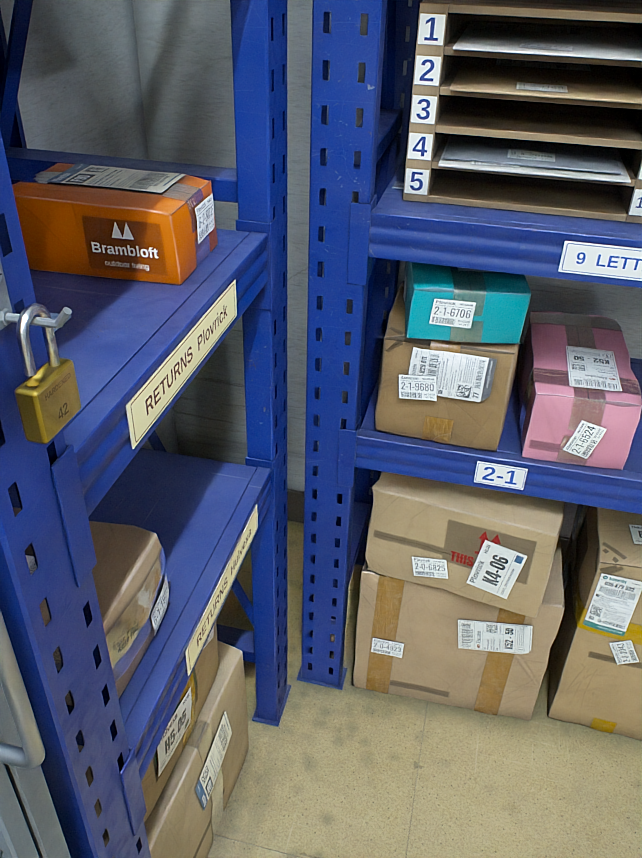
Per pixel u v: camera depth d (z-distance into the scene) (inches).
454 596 51.61
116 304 27.98
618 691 53.50
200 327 27.99
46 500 19.02
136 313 27.40
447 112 39.80
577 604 51.94
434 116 36.85
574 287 56.09
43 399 16.22
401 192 40.76
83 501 20.77
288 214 58.20
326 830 49.97
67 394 17.17
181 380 26.93
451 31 37.72
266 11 29.82
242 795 51.80
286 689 58.62
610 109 41.73
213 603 35.26
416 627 54.09
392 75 46.56
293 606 66.24
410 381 42.80
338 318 41.38
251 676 59.98
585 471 43.29
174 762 40.53
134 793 28.33
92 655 23.08
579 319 49.51
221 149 56.61
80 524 20.80
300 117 53.96
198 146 56.89
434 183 41.05
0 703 18.36
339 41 33.70
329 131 35.97
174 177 31.02
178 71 54.18
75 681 22.21
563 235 36.16
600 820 51.05
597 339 47.08
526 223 37.09
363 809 51.23
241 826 50.03
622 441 42.22
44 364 16.96
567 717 56.81
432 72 35.79
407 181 38.89
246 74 31.26
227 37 52.13
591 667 53.08
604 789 52.91
